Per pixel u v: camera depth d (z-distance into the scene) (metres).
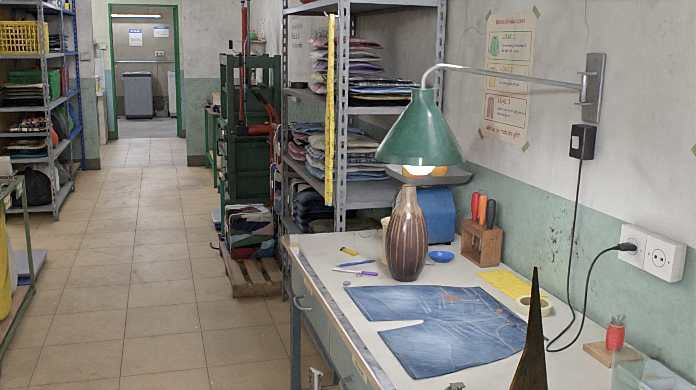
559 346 1.531
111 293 3.824
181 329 3.367
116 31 12.627
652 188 1.456
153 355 3.076
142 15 12.635
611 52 1.569
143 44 12.830
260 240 4.236
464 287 1.897
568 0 1.724
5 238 3.227
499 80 2.102
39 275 4.085
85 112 7.332
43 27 4.980
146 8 12.691
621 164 1.555
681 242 1.378
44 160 5.202
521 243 2.018
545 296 1.838
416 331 1.594
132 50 12.795
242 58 5.589
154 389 2.771
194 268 4.288
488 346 1.518
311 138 3.101
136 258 4.458
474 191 2.310
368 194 2.645
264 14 6.589
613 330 1.453
